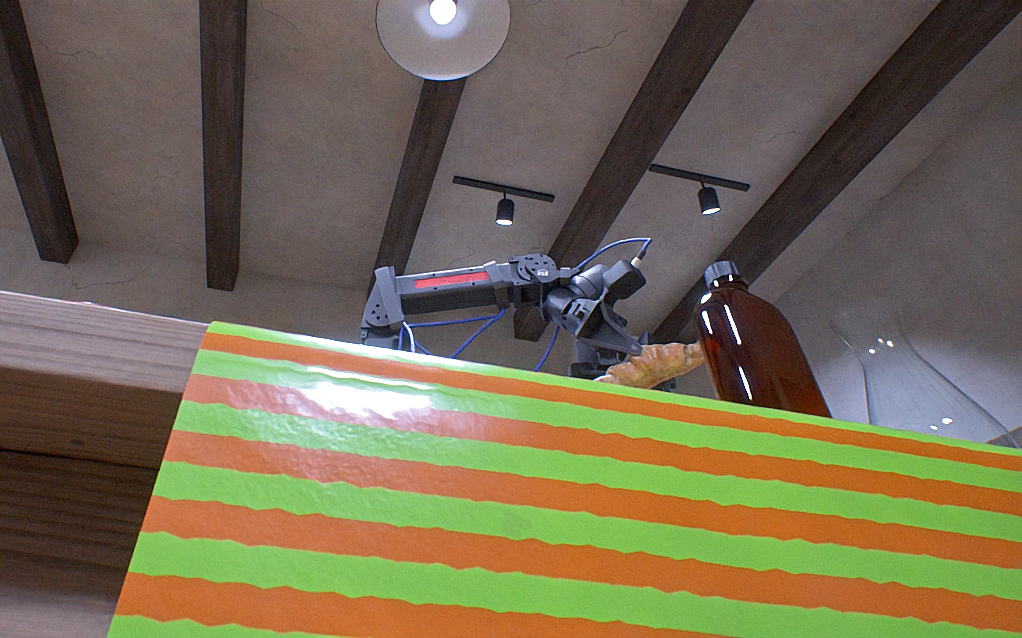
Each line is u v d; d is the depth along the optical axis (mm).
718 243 3261
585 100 2670
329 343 321
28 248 3361
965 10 2196
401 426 286
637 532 275
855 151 2597
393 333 952
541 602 247
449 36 1619
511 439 293
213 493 249
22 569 305
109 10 2458
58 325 301
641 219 3160
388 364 314
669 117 2516
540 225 3221
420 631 231
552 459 290
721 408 343
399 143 2879
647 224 3183
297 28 2484
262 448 265
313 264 3514
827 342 3164
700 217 3133
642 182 2985
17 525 316
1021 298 2340
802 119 2690
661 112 2500
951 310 2579
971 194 2585
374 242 3364
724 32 2244
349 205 3175
